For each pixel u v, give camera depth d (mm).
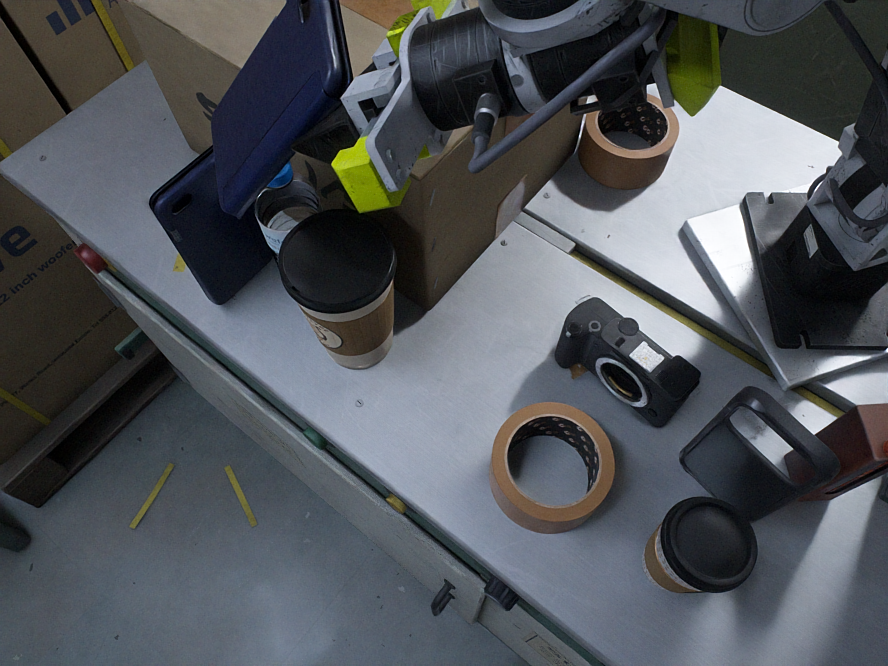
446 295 676
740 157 756
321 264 524
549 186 741
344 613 1240
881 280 610
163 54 632
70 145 780
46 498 1340
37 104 916
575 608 537
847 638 524
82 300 1177
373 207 320
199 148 755
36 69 935
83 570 1283
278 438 907
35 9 846
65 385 1260
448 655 1205
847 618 530
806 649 520
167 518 1327
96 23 920
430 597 1251
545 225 720
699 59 313
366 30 569
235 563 1285
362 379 634
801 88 1141
